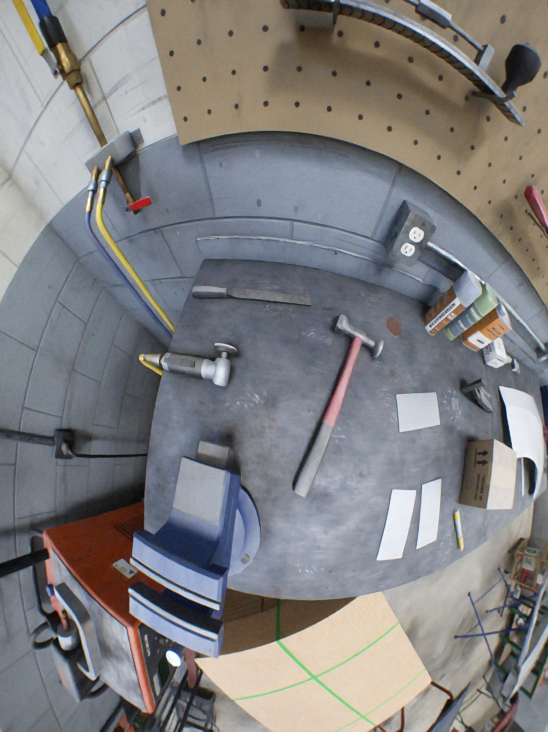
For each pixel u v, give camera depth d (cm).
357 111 12.1
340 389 34.8
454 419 37.2
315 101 11.9
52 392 29.2
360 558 27.8
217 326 39.4
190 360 31.5
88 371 50.4
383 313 43.7
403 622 74.3
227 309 40.8
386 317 43.4
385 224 30.9
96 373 56.0
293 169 24.4
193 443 32.3
